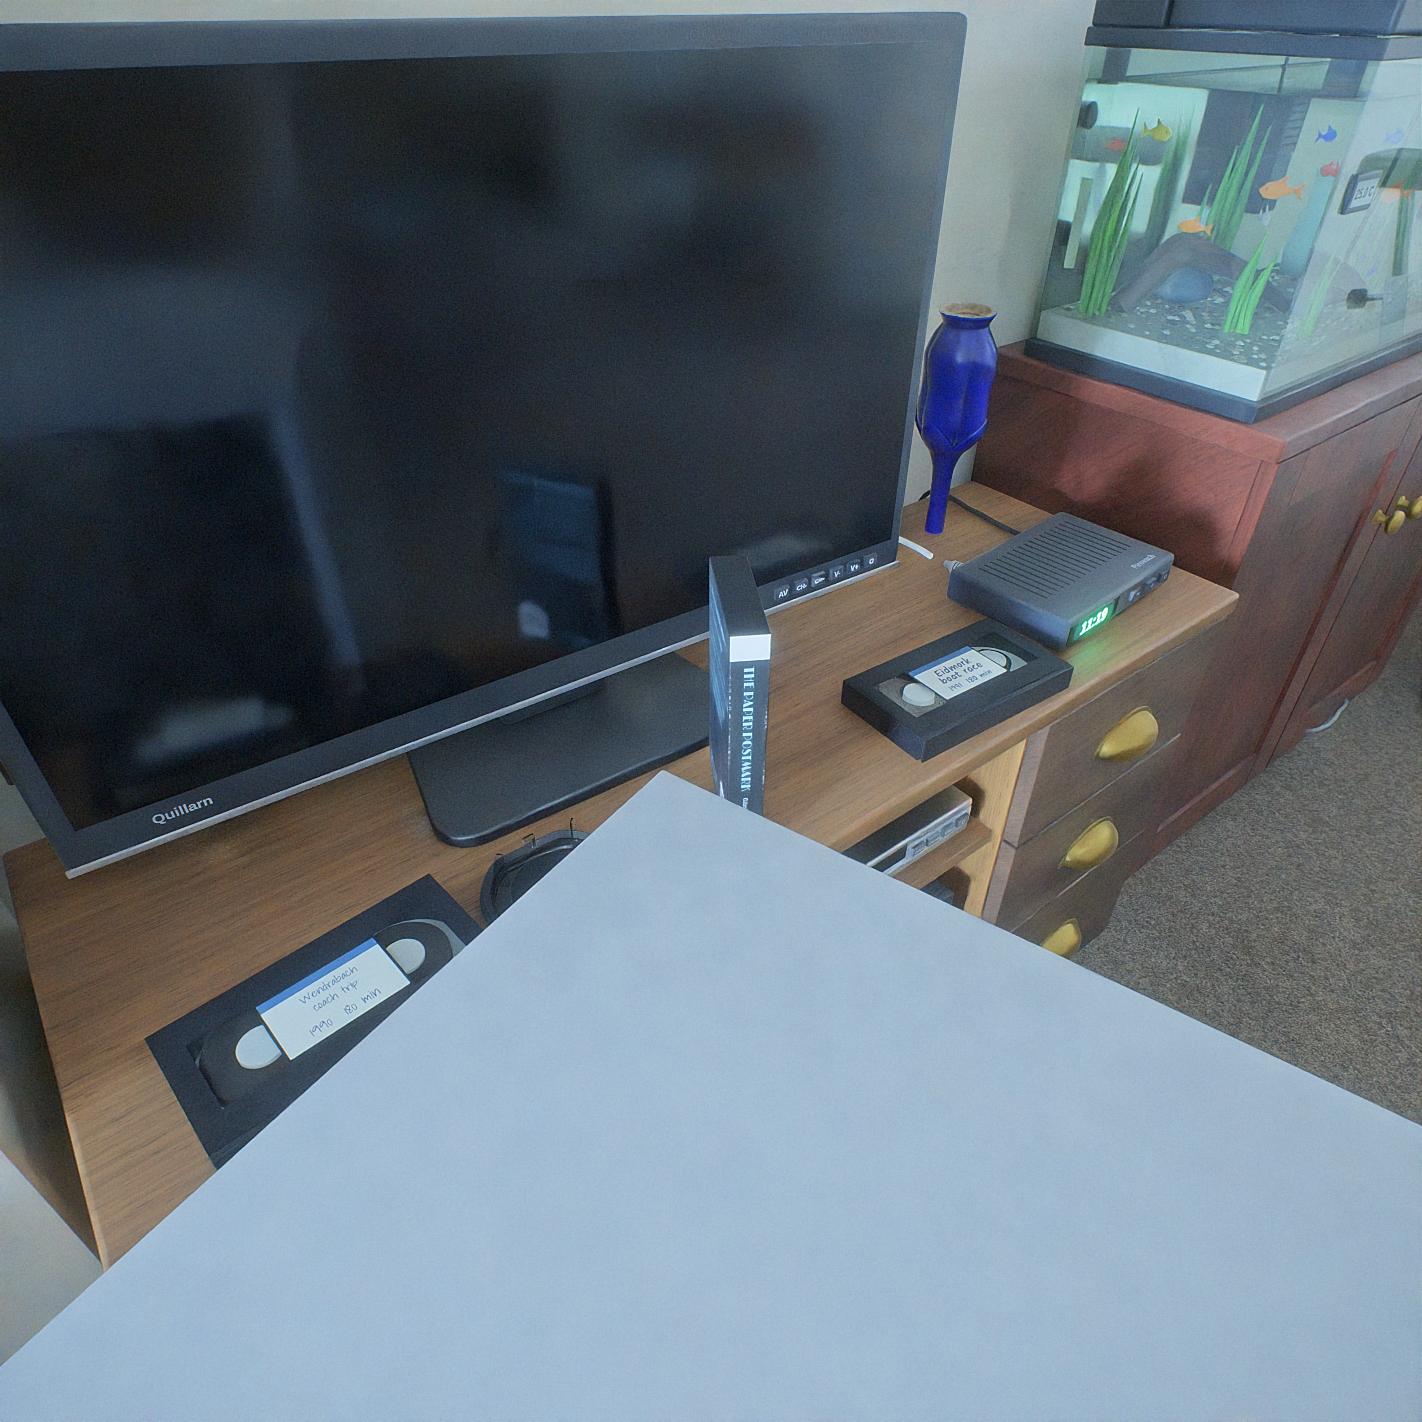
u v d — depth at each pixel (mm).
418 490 615
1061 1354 245
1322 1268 261
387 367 565
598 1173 281
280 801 750
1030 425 1237
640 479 712
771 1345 246
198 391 514
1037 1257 263
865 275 737
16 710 542
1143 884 1508
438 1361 243
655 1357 244
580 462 674
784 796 757
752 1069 308
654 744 783
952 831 959
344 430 569
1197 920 1450
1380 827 1613
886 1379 240
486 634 702
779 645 930
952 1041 317
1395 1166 284
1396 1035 1293
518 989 332
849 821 735
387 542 621
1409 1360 244
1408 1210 274
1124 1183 280
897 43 652
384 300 545
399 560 632
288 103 474
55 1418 233
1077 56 1111
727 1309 253
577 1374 241
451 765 761
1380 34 822
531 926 354
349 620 633
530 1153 286
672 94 581
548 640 738
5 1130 546
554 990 332
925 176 723
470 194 543
